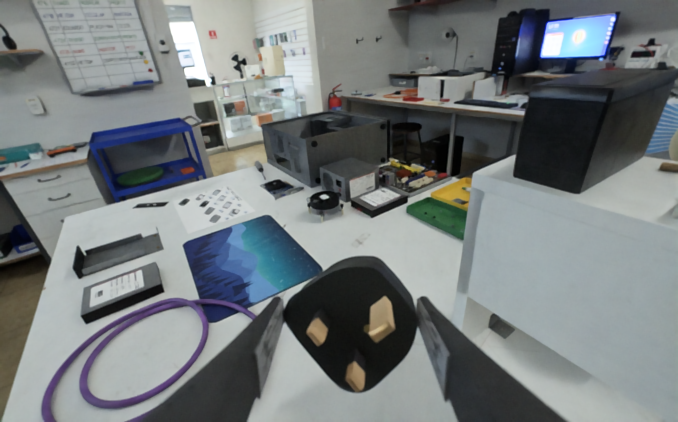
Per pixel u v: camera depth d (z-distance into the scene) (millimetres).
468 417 78
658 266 241
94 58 2168
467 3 2947
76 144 2195
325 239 800
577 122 265
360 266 125
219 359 90
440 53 3355
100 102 2281
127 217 1024
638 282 256
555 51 2299
